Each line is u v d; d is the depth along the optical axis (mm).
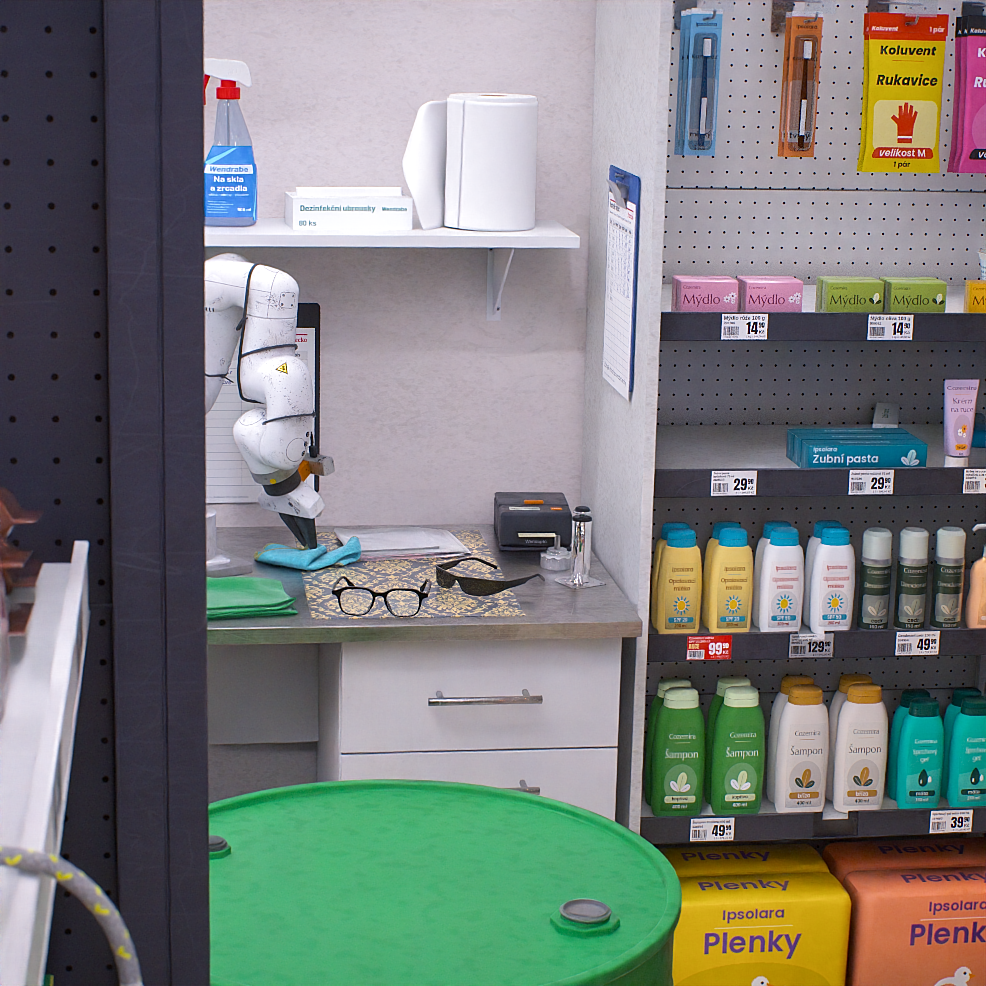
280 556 3518
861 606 3513
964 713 3575
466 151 3524
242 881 2306
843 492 3425
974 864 3714
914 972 3600
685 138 3535
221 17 3589
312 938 2174
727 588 3458
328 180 3673
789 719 3529
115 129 1247
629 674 3439
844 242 3758
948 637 3504
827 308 3378
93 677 1351
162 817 1343
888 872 3657
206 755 1338
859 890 3591
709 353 3770
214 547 3484
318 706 3788
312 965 2115
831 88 3695
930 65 3534
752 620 3578
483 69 3666
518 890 2300
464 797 2558
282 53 3616
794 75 3530
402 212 3535
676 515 3828
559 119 3702
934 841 3794
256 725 3781
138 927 1357
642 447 3327
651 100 3239
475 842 2425
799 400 3811
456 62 3657
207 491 3758
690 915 3521
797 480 3410
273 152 3650
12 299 1293
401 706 3297
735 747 3521
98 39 1266
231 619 3235
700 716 3507
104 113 1276
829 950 3570
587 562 3456
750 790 3542
